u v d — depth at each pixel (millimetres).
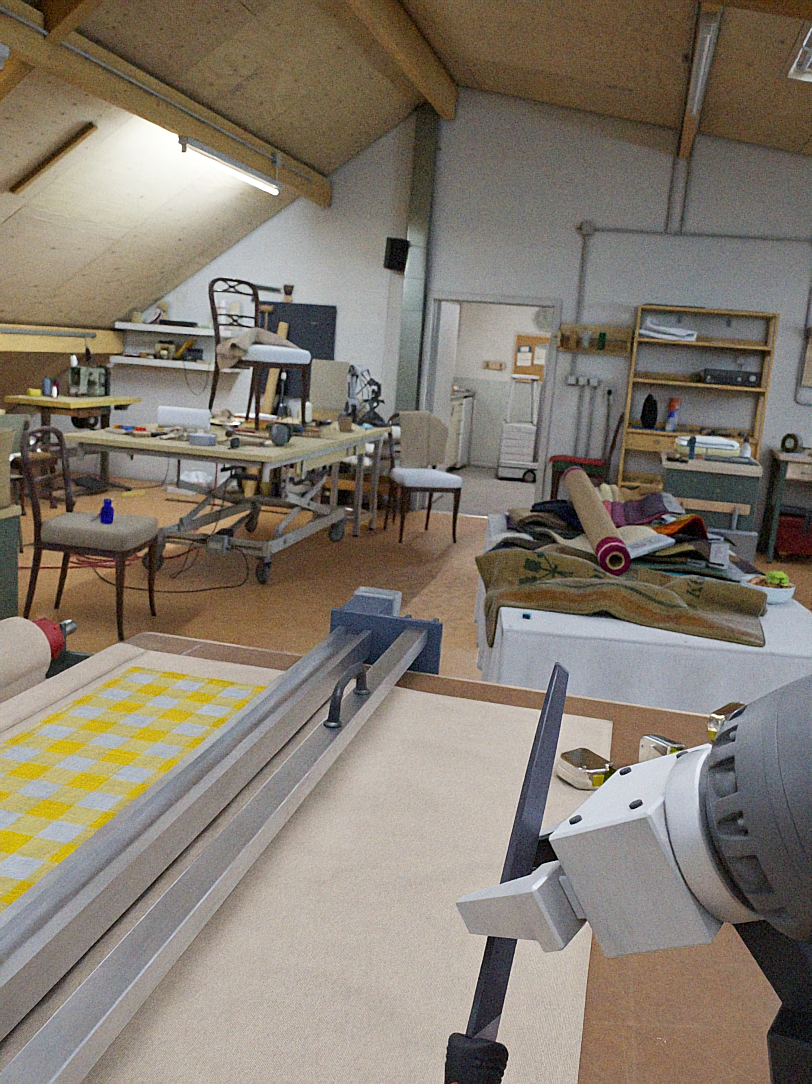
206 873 748
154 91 5170
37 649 1478
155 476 8953
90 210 6327
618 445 7967
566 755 1118
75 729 1150
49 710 1202
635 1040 698
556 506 3525
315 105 6743
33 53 4209
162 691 1291
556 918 427
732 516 5028
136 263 7576
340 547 6710
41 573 5418
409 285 8035
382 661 1280
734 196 7450
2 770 1032
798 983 406
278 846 918
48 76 4773
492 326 11722
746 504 5035
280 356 5866
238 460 4776
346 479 8152
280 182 7064
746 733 384
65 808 962
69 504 4659
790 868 356
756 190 7408
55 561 5711
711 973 782
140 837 843
